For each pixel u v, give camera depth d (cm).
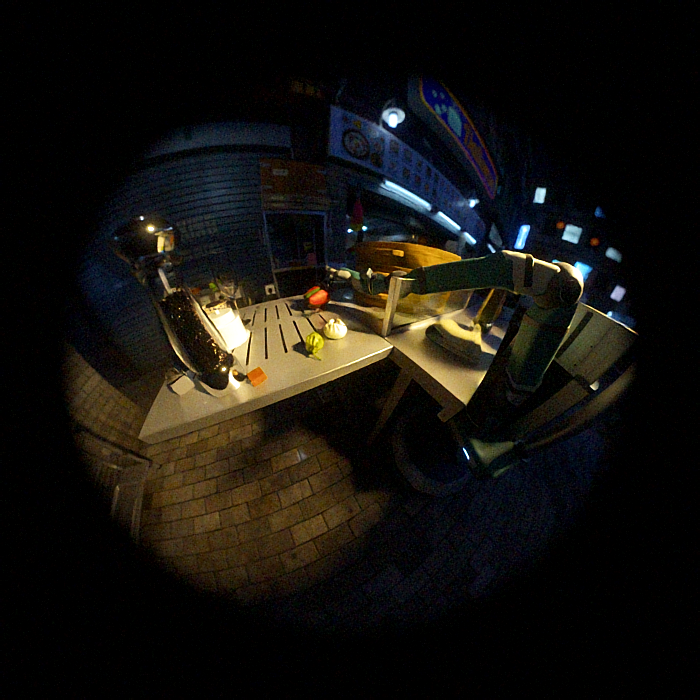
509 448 25.0
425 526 41.4
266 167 54.4
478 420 33.0
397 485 60.7
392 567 27.7
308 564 28.8
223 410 15.3
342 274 36.0
